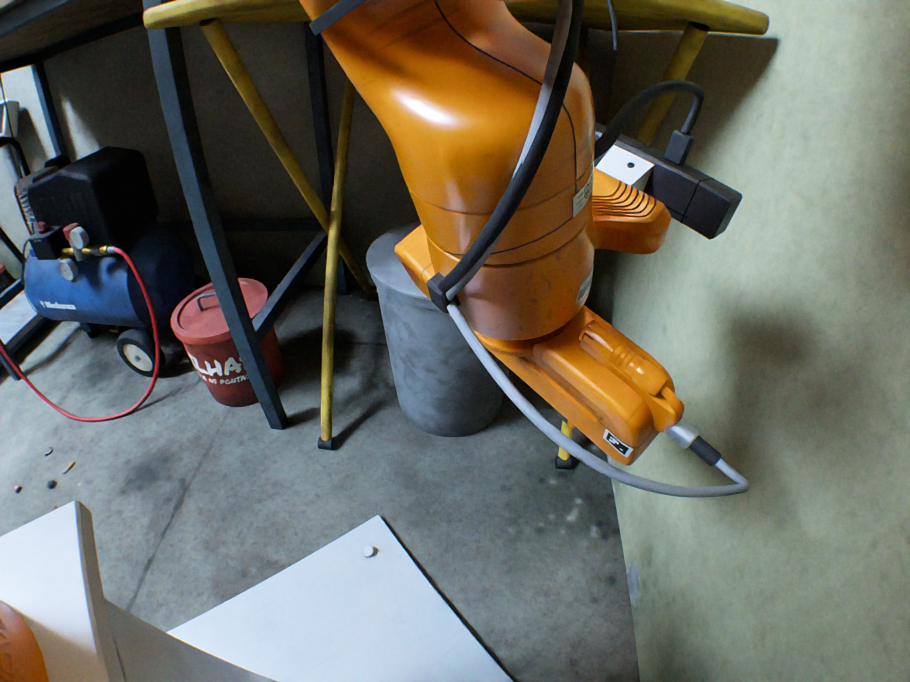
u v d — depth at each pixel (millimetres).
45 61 754
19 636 72
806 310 276
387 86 111
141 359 849
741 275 374
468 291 167
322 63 801
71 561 104
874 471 192
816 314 264
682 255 511
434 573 593
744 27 269
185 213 1079
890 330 191
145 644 115
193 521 624
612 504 689
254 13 358
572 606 551
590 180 135
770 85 301
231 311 611
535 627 528
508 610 549
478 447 787
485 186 116
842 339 235
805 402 270
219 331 712
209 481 691
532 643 509
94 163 657
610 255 840
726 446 379
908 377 174
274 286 1212
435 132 109
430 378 692
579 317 206
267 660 458
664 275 568
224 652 456
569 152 113
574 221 140
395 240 678
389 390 897
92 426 757
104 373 890
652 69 586
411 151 117
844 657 170
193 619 485
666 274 561
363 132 925
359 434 802
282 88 858
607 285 855
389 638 502
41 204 649
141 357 844
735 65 354
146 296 730
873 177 199
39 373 868
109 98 849
